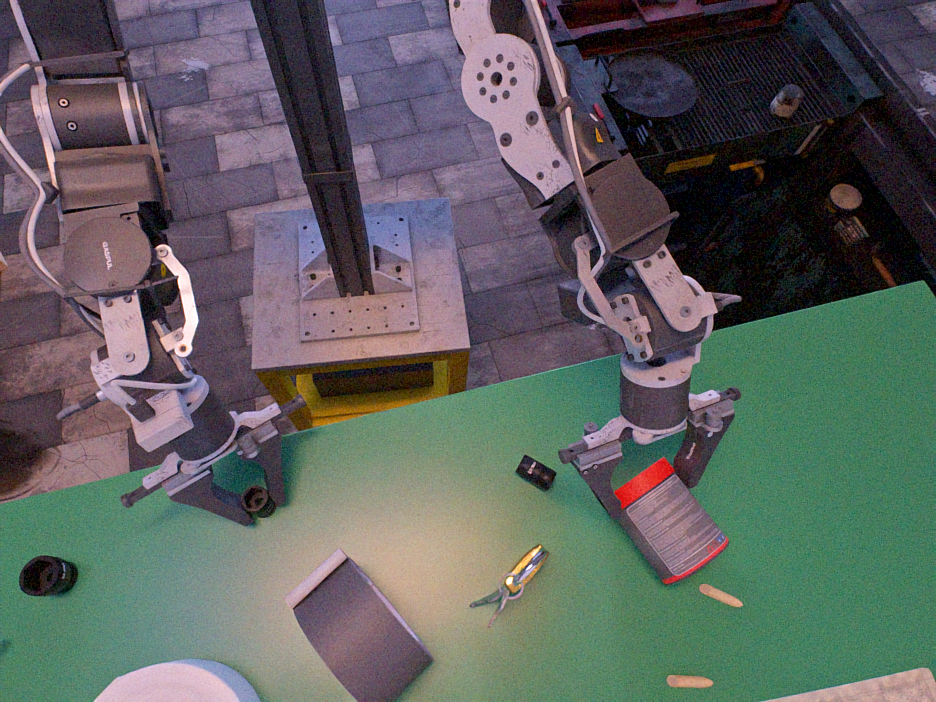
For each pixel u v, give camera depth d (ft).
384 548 1.961
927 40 6.627
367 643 1.515
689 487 1.875
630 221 1.400
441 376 4.349
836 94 6.507
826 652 1.859
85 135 1.599
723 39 6.947
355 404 4.249
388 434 2.119
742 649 1.858
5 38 6.373
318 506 2.013
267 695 1.784
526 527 1.997
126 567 1.923
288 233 3.567
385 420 2.140
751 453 2.116
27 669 1.800
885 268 6.866
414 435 2.120
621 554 1.967
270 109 6.030
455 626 1.870
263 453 1.835
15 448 4.567
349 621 1.534
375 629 1.527
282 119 5.978
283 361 3.228
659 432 1.624
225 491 1.922
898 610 1.913
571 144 1.292
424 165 5.772
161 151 1.668
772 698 1.805
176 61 6.280
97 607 1.873
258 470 2.058
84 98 1.579
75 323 5.011
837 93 6.504
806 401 2.200
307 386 4.298
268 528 1.980
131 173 1.569
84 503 2.002
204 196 5.572
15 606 1.870
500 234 5.459
